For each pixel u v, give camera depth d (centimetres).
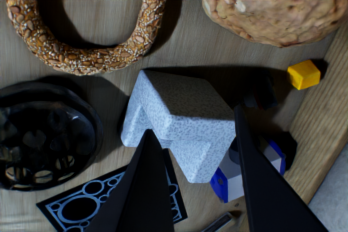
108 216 12.5
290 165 46.6
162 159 16.2
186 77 34.3
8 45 26.8
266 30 23.7
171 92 30.4
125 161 39.0
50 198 38.1
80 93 31.7
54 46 26.5
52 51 26.6
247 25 24.2
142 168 14.1
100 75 31.3
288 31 23.0
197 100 31.0
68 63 27.4
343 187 43.9
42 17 26.5
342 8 21.7
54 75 29.7
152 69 33.0
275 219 9.8
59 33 27.7
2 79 28.2
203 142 31.5
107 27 28.9
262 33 24.1
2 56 27.1
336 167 44.7
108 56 28.8
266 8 21.8
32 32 25.2
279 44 25.0
